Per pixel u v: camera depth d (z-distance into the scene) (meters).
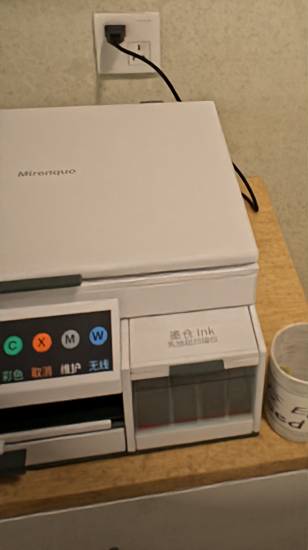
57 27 0.783
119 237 0.519
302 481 0.570
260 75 0.874
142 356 0.491
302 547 0.634
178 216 0.548
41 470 0.525
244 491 0.559
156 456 0.542
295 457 0.548
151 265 0.496
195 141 0.664
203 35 0.826
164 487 0.532
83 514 0.529
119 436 0.521
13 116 0.692
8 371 0.473
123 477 0.524
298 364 0.602
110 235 0.521
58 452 0.516
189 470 0.532
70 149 0.637
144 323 0.521
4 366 0.473
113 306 0.500
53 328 0.487
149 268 0.497
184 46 0.829
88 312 0.495
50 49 0.795
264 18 0.831
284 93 0.897
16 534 0.525
